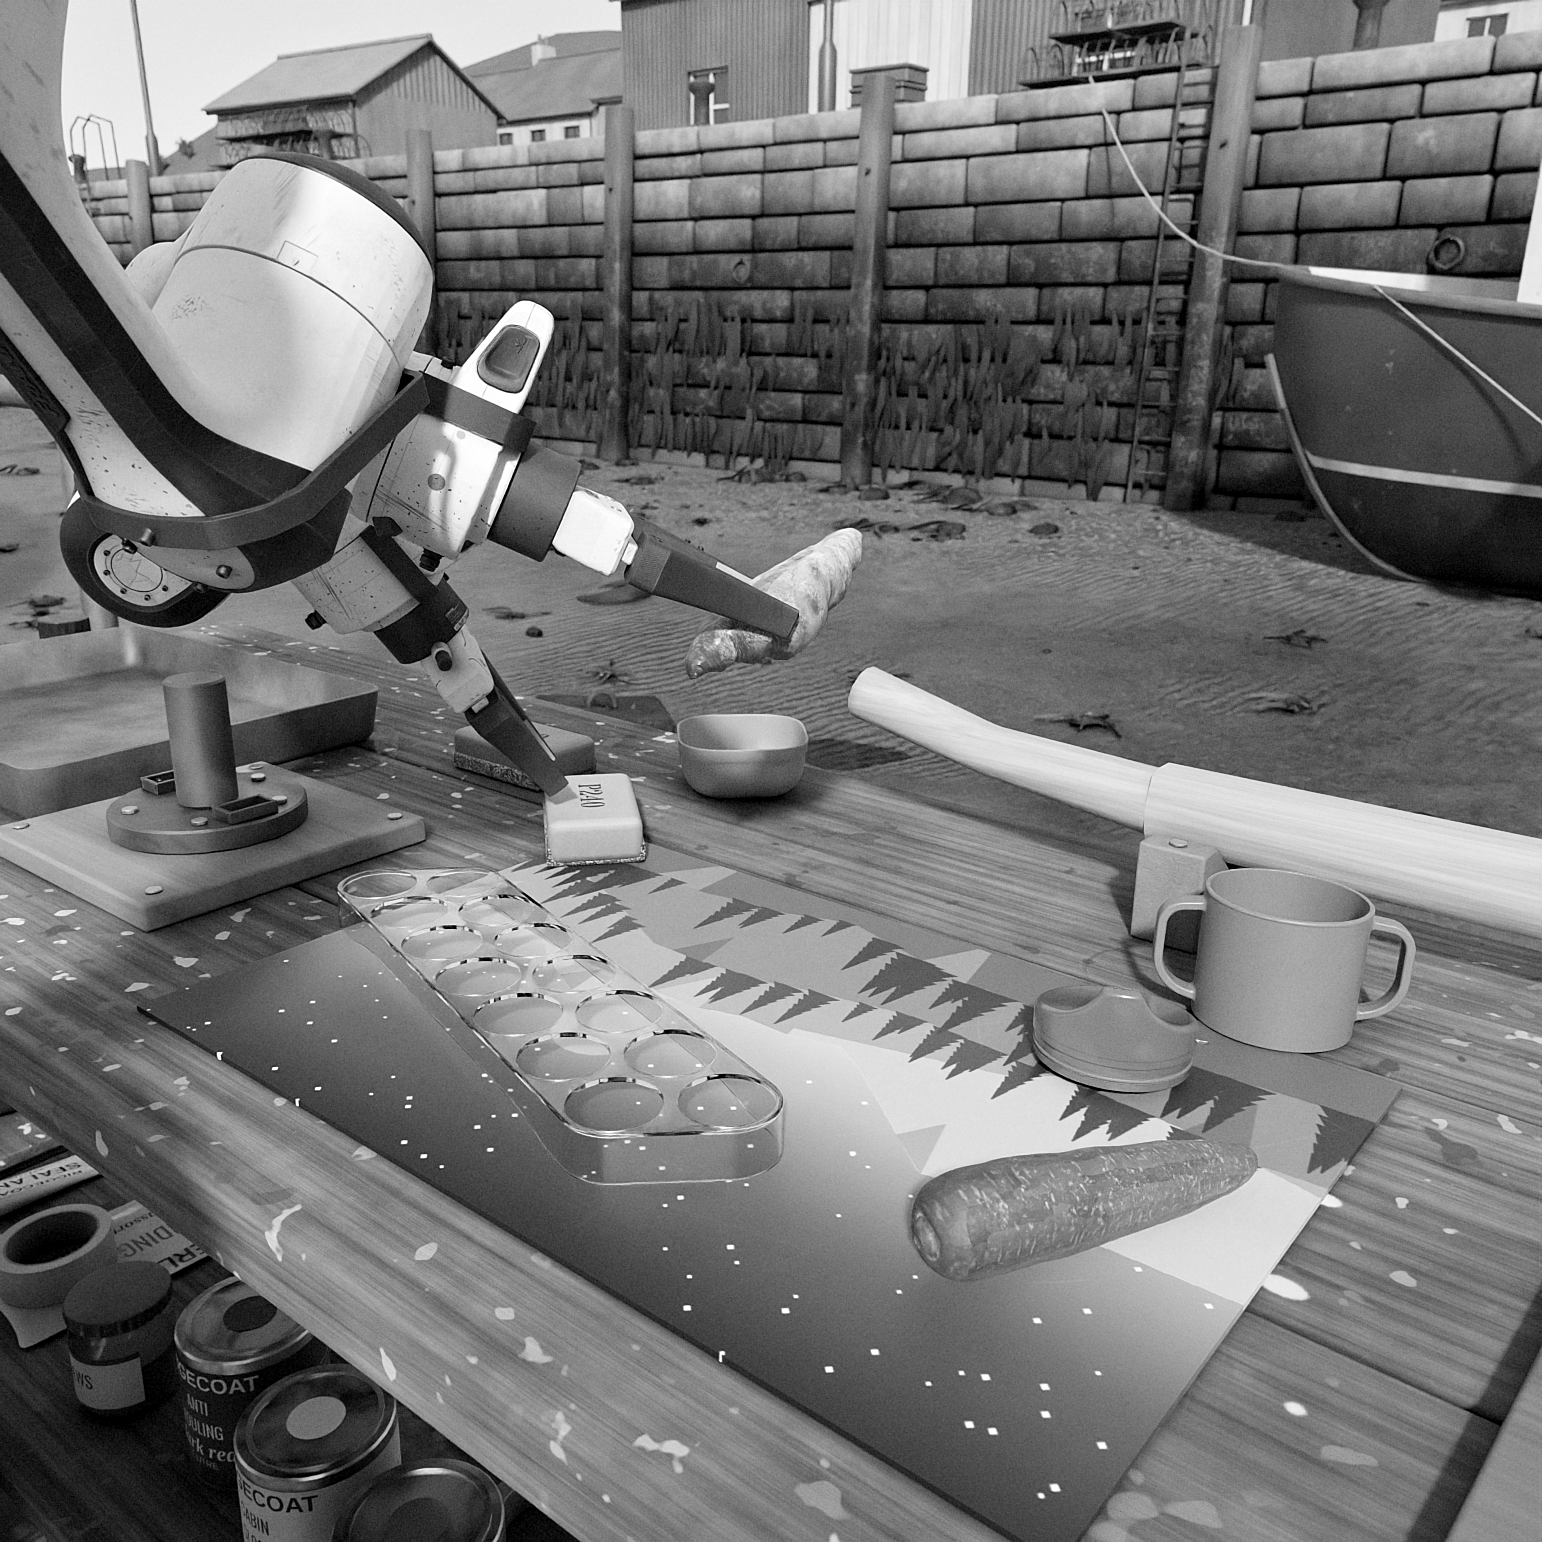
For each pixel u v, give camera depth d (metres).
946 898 0.866
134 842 0.877
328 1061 0.662
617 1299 0.508
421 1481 0.942
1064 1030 0.637
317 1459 0.960
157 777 0.953
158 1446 1.129
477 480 0.651
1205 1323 0.495
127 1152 0.616
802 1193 0.564
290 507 0.532
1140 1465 0.438
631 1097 0.633
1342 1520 0.420
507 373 0.652
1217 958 0.691
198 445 0.503
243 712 1.246
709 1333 0.486
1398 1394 0.470
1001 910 0.849
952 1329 0.490
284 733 1.104
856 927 0.814
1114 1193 0.519
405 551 0.795
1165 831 0.818
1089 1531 0.414
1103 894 0.876
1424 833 0.730
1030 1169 0.512
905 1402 0.457
